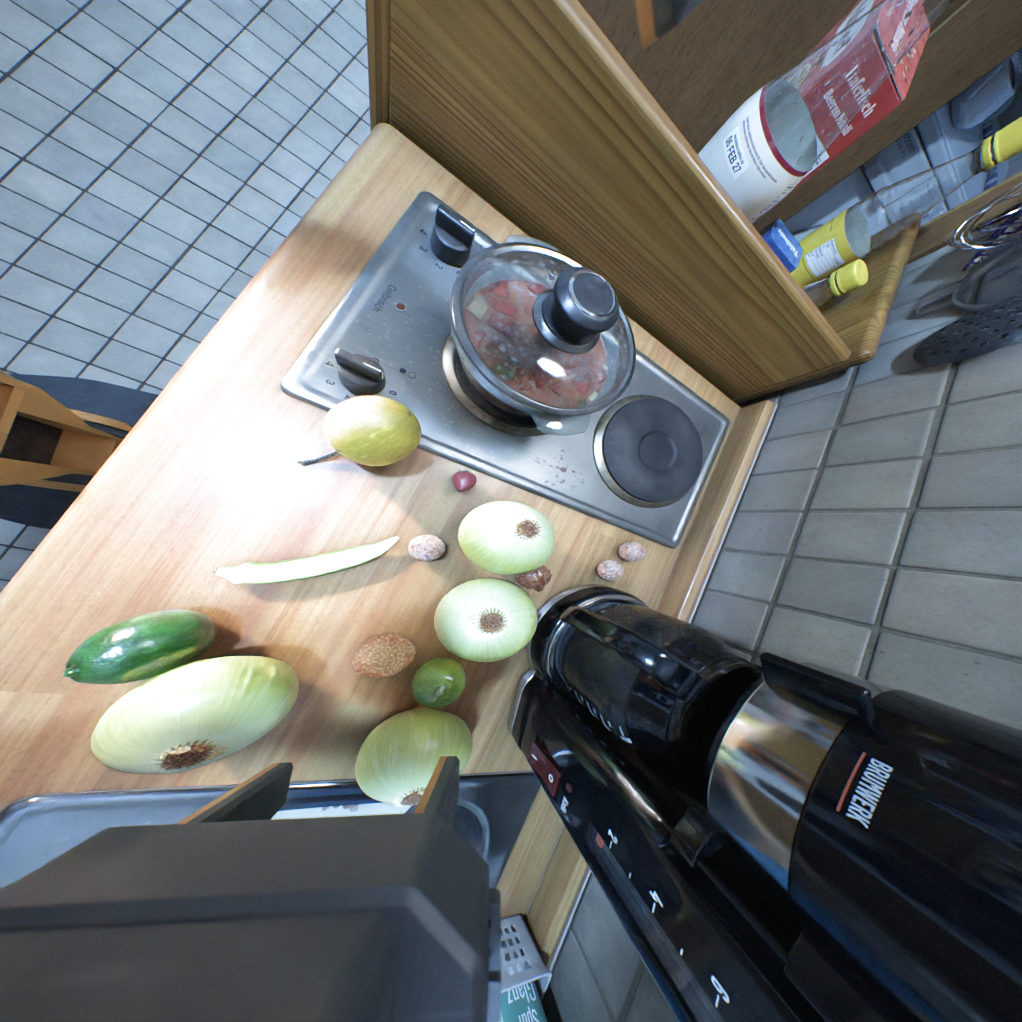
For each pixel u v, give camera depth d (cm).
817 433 37.5
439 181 27.4
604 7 65.5
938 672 22.1
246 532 23.1
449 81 22.7
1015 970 7.9
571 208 28.5
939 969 8.7
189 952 5.3
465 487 27.4
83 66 72.9
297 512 24.3
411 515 27.9
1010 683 19.7
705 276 30.9
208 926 5.7
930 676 22.3
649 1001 25.6
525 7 18.8
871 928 9.9
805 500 35.0
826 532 31.8
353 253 24.9
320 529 25.0
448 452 28.4
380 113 25.7
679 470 40.4
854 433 34.2
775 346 36.3
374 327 25.5
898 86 23.7
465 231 25.2
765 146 22.8
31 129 70.2
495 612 24.1
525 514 25.4
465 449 29.3
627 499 37.7
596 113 22.2
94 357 76.1
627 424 36.3
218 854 7.1
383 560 27.1
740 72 67.9
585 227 29.7
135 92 76.5
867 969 10.0
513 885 34.7
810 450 37.2
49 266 72.4
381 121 26.2
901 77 23.8
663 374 39.2
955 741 11.7
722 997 12.5
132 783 21.2
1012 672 19.8
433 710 26.0
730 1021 12.1
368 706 27.3
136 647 17.1
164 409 20.9
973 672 21.0
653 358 39.1
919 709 13.5
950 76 62.0
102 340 76.5
